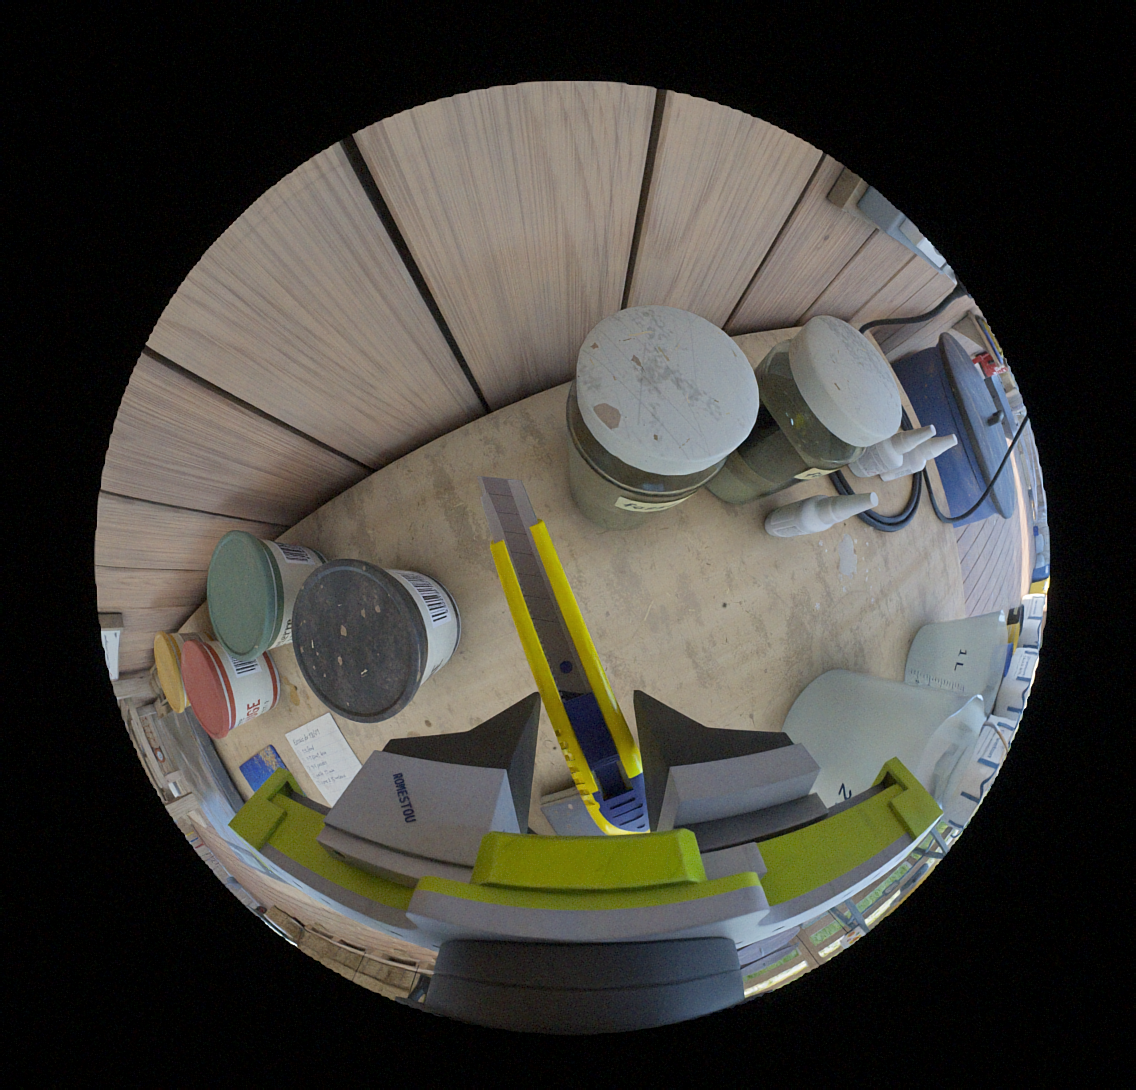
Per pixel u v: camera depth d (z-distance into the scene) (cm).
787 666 27.2
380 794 5.6
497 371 25.4
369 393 20.2
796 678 27.1
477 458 28.1
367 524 28.0
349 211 6.6
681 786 6.1
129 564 11.1
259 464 19.0
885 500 27.8
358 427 23.2
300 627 17.8
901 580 27.4
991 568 111.5
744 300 24.9
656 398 10.8
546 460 28.1
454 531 27.9
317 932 93.3
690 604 27.5
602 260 16.7
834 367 10.9
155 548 14.5
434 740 8.1
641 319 11.0
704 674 27.2
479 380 25.6
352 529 28.0
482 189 8.8
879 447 22.3
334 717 27.2
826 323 11.0
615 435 11.0
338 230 7.3
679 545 27.7
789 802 5.7
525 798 8.5
